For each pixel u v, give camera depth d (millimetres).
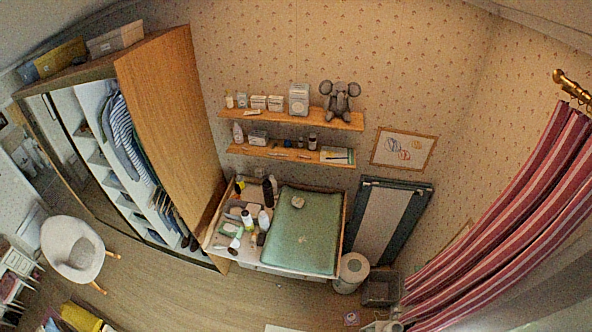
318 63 1199
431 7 842
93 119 1118
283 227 1613
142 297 1859
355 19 992
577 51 311
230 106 1351
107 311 1614
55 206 2531
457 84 1080
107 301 1703
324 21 1030
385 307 1941
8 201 1339
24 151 2864
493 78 878
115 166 1397
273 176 1739
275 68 1262
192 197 1500
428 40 968
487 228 588
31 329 1034
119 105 1124
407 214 1719
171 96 1127
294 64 1227
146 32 1158
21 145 2755
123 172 1492
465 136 1208
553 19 335
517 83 681
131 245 2312
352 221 1884
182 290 2012
